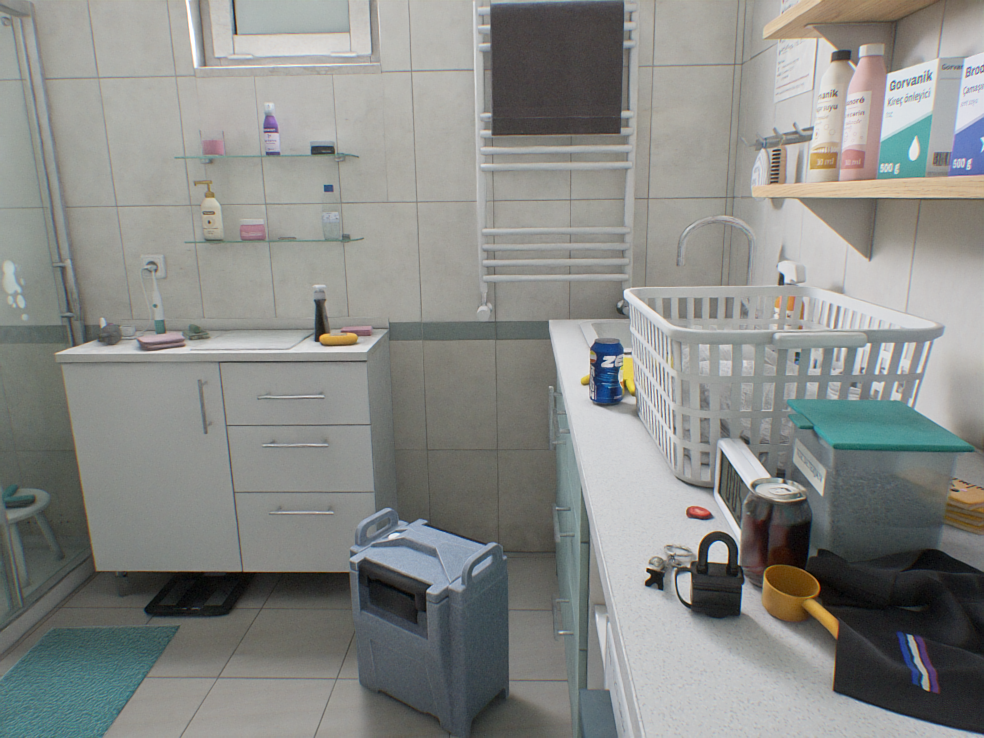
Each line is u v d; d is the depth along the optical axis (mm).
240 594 2293
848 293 1466
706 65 2167
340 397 2088
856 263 1430
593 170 2250
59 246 2345
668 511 867
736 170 2222
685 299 2340
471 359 2413
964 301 1082
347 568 2223
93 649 2044
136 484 2177
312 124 2245
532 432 2469
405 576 1662
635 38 2083
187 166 2289
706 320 1272
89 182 2312
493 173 2263
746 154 2122
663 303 2345
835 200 1355
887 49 1288
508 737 1698
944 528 813
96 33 2200
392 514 1896
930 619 632
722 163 2233
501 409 2453
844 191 1050
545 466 2498
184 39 2196
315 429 2114
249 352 2050
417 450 2500
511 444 2482
